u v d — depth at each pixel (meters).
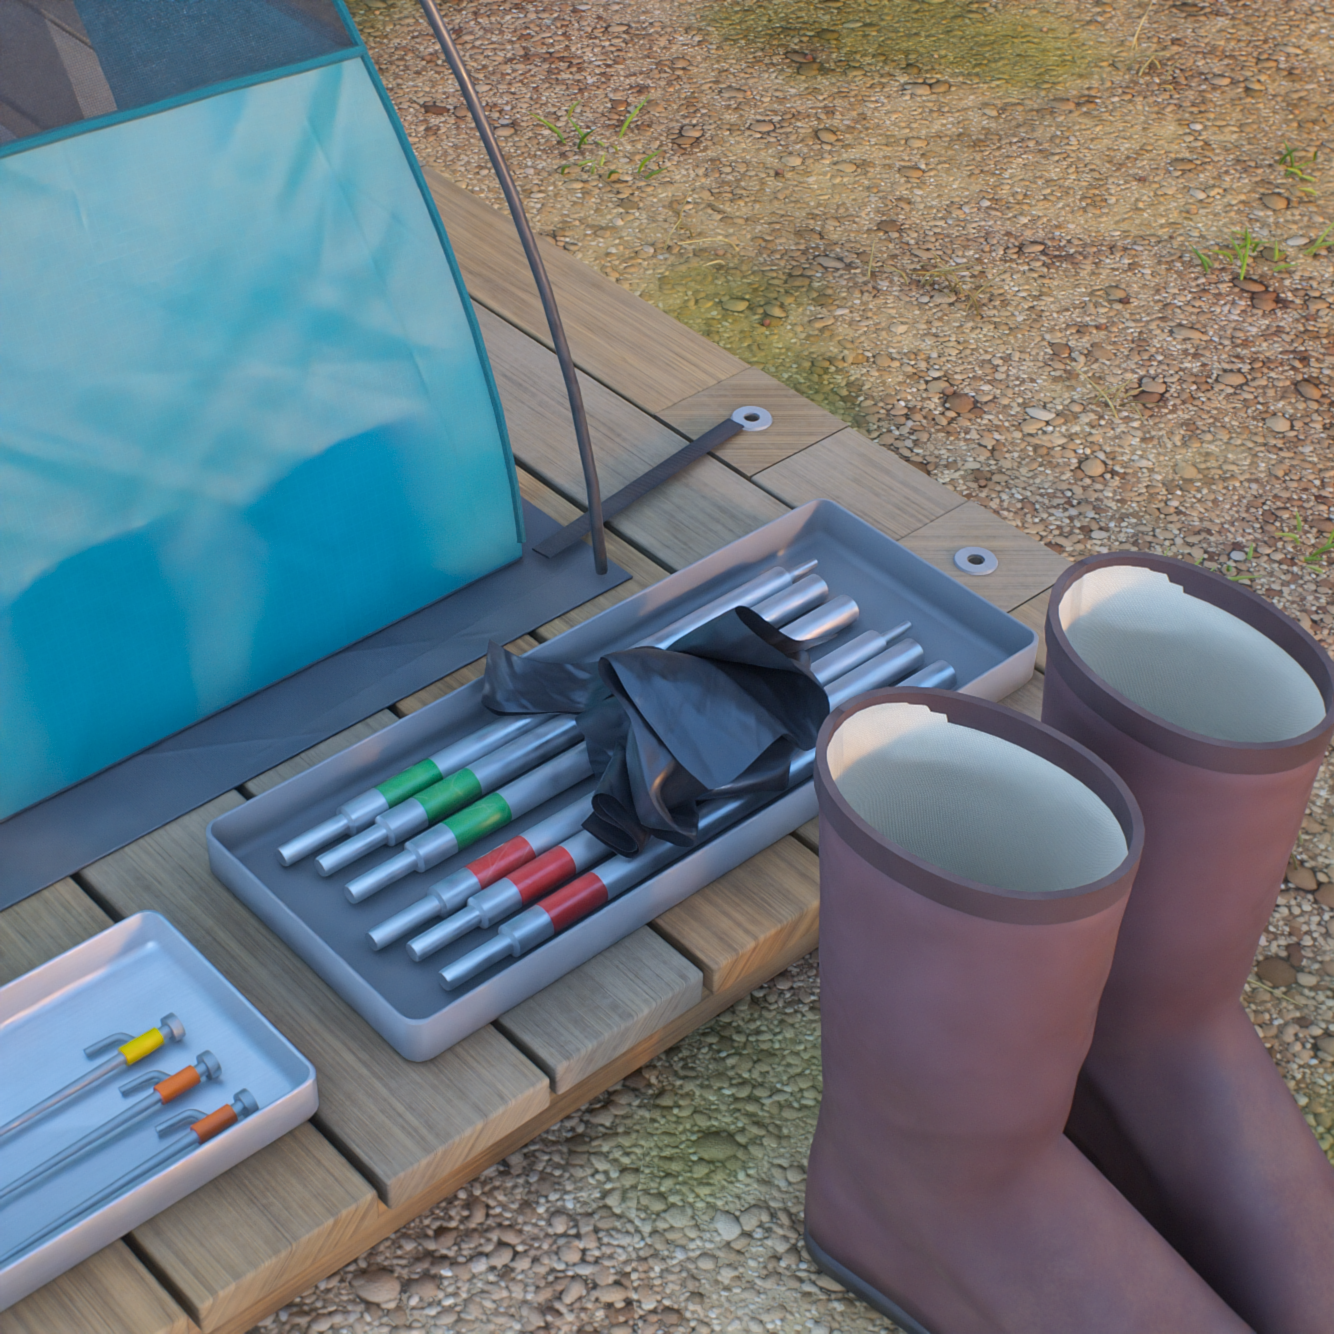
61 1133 1.294
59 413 1.418
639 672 1.414
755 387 1.869
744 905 1.443
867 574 1.688
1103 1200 1.257
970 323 2.185
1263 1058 1.333
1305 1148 1.323
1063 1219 1.247
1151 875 1.250
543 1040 1.358
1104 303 2.218
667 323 1.936
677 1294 1.380
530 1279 1.385
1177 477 2.010
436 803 1.471
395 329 1.540
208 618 1.523
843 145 2.435
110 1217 1.229
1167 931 1.274
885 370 2.121
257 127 1.448
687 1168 1.448
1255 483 2.007
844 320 2.182
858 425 2.055
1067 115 2.499
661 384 1.869
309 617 1.576
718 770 1.399
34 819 1.478
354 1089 1.327
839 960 1.203
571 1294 1.378
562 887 1.446
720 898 1.447
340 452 1.545
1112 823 1.172
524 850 1.441
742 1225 1.418
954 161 2.416
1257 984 1.555
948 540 1.726
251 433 1.500
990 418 2.069
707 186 2.363
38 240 1.387
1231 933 1.270
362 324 1.525
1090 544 1.936
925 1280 1.315
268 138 1.454
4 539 1.417
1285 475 2.017
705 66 2.561
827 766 1.162
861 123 2.473
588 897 1.415
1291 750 1.187
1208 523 1.962
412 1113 1.315
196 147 1.429
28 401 1.405
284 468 1.523
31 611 1.440
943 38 2.628
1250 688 1.307
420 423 1.577
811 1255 1.394
